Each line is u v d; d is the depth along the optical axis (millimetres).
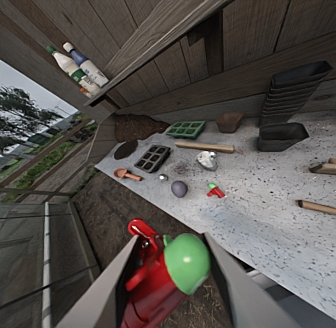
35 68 857
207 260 52
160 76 522
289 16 253
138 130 774
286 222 218
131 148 763
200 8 168
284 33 278
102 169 766
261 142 295
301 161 274
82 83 535
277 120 334
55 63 712
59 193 2061
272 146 291
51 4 406
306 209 218
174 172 442
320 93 297
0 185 1550
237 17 281
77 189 2367
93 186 2139
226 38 323
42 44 602
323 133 293
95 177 2358
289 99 265
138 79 587
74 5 383
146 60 276
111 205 1549
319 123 315
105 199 1701
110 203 1588
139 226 78
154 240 68
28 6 443
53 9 419
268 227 225
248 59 350
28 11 461
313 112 345
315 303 156
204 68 420
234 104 424
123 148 769
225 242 239
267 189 268
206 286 676
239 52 342
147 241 73
